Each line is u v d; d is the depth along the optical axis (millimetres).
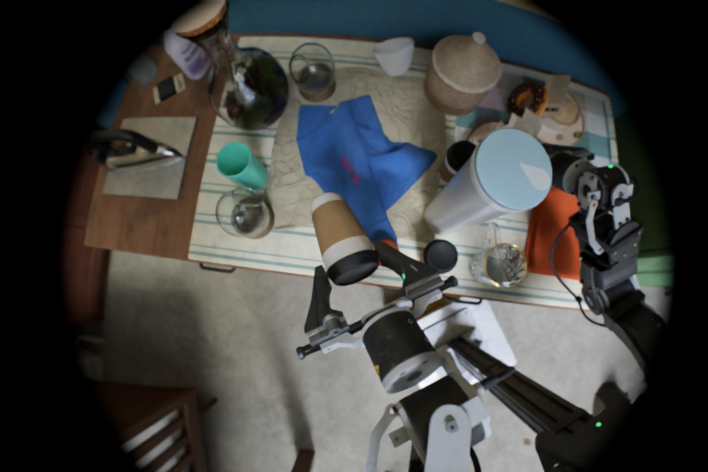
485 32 576
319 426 1393
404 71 587
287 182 605
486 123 599
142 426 857
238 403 1400
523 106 603
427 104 617
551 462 301
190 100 634
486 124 600
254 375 1410
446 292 594
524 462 1375
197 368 1411
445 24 576
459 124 614
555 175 391
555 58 596
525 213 601
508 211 324
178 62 564
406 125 614
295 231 599
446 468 159
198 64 600
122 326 1424
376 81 621
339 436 1389
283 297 1437
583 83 639
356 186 596
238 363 1414
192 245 597
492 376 214
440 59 510
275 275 1444
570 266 562
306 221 599
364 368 1413
